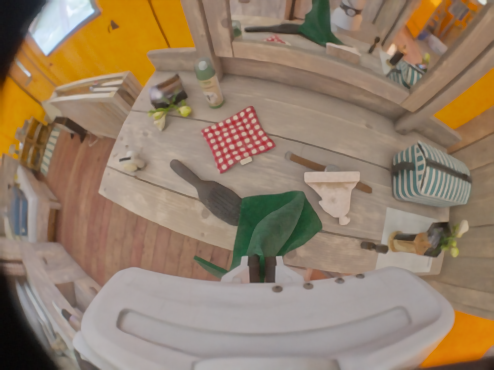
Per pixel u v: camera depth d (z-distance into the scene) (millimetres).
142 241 1109
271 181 401
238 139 404
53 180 1093
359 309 67
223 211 357
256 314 68
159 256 1098
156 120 402
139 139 406
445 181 292
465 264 293
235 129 410
